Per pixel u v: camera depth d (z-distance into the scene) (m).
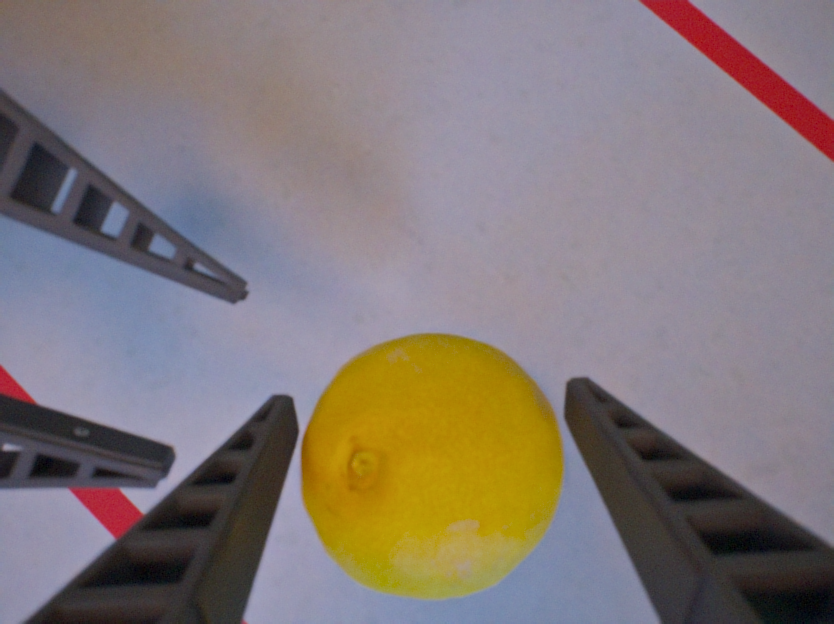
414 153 0.246
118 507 0.233
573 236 0.243
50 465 0.088
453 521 0.083
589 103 0.248
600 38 0.250
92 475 0.087
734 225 0.243
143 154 0.246
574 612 0.229
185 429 0.236
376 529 0.084
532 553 0.231
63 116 0.248
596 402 0.094
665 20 0.251
